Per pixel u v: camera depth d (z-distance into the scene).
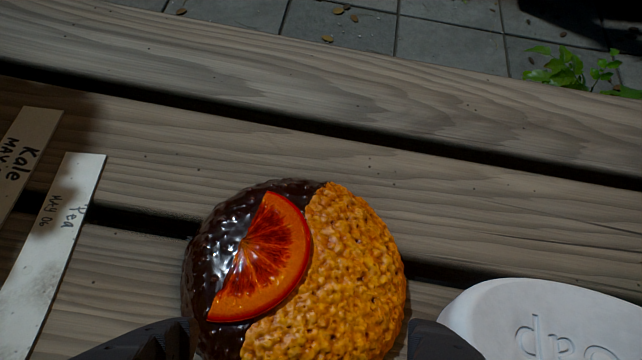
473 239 0.190
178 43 0.236
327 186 0.181
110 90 0.223
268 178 0.196
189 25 0.245
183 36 0.240
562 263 0.189
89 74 0.218
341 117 0.221
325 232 0.162
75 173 0.185
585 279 0.186
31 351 0.148
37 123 0.196
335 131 0.224
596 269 0.189
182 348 0.090
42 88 0.209
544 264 0.188
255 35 0.247
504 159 0.224
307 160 0.203
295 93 0.226
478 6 1.674
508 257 0.187
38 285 0.158
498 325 0.139
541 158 0.221
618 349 0.143
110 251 0.169
